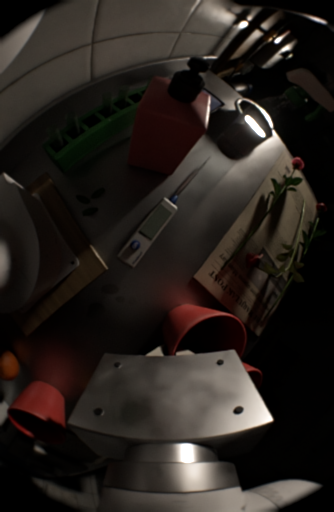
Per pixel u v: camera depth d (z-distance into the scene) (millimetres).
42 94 113
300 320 1341
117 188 237
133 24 74
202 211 283
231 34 156
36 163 189
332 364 840
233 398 81
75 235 204
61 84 123
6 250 94
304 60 402
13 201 115
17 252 112
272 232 338
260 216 326
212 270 285
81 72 128
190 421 66
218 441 53
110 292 233
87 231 223
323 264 1374
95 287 226
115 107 189
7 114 90
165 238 262
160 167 239
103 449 53
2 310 107
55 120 174
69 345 207
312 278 1710
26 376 169
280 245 348
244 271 309
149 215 237
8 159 147
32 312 178
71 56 84
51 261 158
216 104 288
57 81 112
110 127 203
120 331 236
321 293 1785
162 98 126
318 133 831
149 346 250
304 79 88
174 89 115
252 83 455
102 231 231
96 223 228
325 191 1023
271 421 54
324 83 428
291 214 368
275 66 340
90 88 166
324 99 97
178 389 96
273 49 208
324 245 1330
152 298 254
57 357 198
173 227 266
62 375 197
